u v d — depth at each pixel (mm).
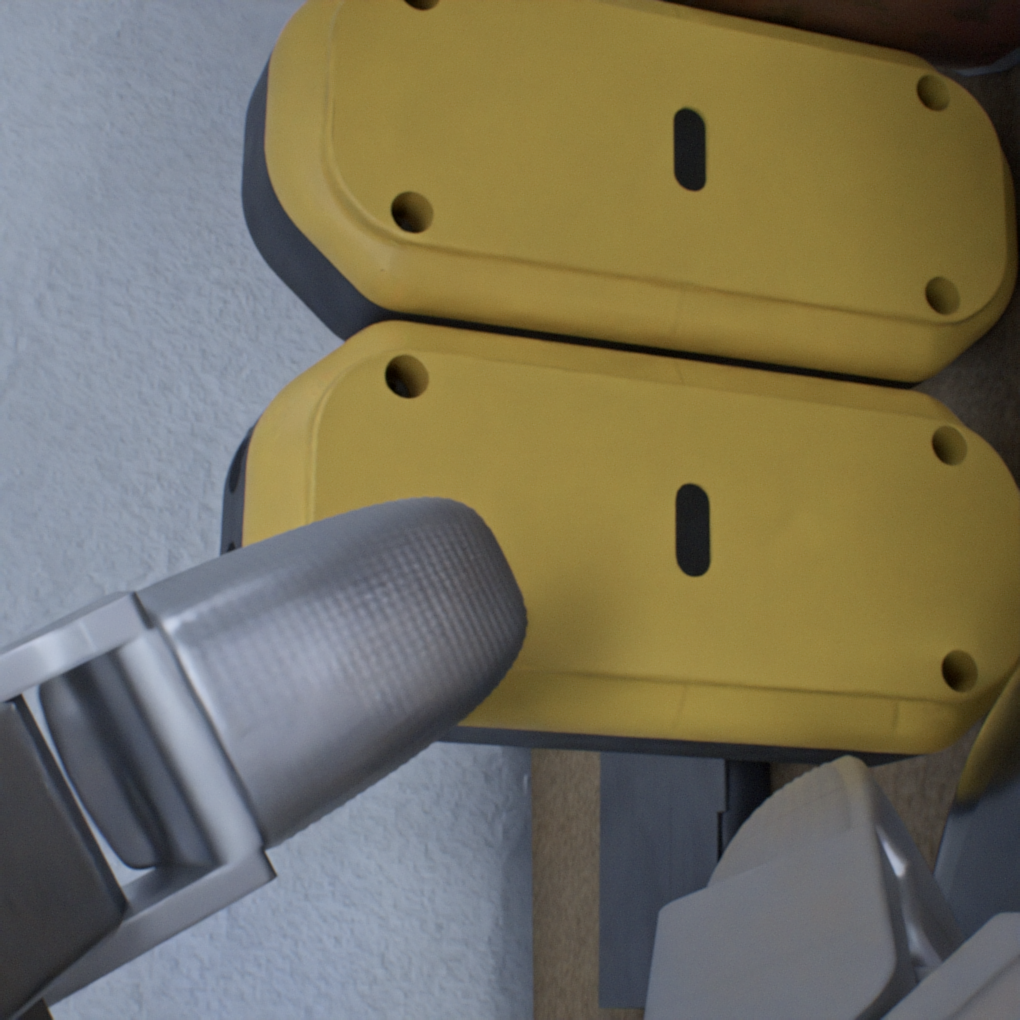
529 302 310
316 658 156
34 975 135
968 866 233
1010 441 348
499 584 167
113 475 572
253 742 153
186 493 578
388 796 572
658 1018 99
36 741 151
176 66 622
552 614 292
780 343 326
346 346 298
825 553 312
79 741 162
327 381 292
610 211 313
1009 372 351
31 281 581
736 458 310
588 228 311
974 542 323
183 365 591
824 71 336
